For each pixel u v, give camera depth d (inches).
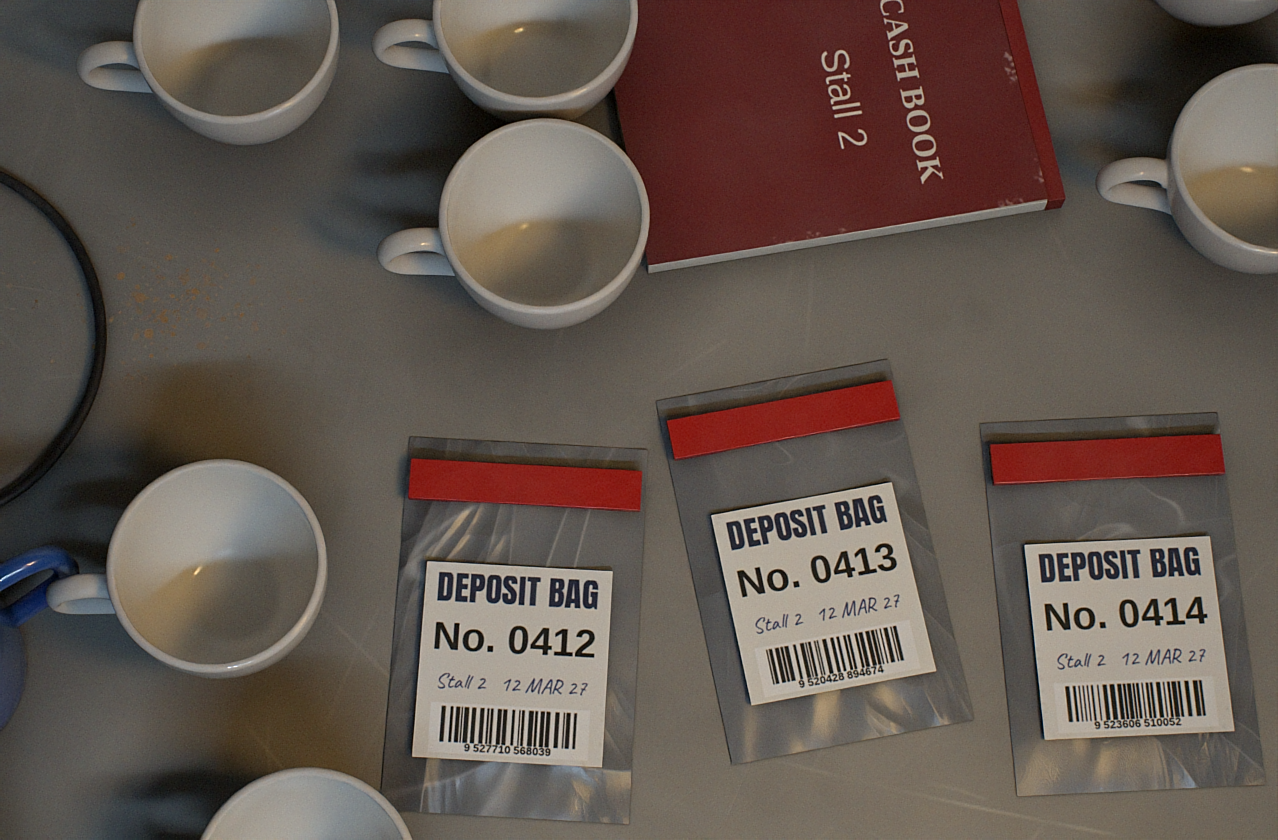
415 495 45.78
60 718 44.96
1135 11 48.98
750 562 45.35
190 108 45.45
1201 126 46.66
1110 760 44.40
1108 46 48.76
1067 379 46.73
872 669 44.75
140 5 46.08
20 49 48.92
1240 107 46.67
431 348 47.01
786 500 45.76
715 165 47.58
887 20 48.46
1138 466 45.84
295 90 48.31
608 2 47.44
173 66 47.60
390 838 42.77
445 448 46.35
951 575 45.62
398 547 45.86
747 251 47.16
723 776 44.56
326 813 43.39
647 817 44.35
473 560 45.50
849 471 45.94
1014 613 45.27
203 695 45.06
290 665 45.22
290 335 47.11
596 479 45.84
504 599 45.18
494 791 44.37
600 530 45.69
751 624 45.01
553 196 47.14
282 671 45.19
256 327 47.16
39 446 46.49
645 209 44.79
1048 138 47.66
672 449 46.02
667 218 47.26
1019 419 46.50
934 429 46.46
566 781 44.34
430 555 45.58
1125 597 45.11
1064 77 48.57
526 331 47.09
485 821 44.35
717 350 46.95
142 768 44.68
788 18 48.48
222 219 47.82
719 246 47.08
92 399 46.54
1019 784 44.43
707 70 48.16
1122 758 44.41
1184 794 44.40
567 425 46.53
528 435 46.48
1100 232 47.60
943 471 46.21
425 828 44.32
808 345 46.97
